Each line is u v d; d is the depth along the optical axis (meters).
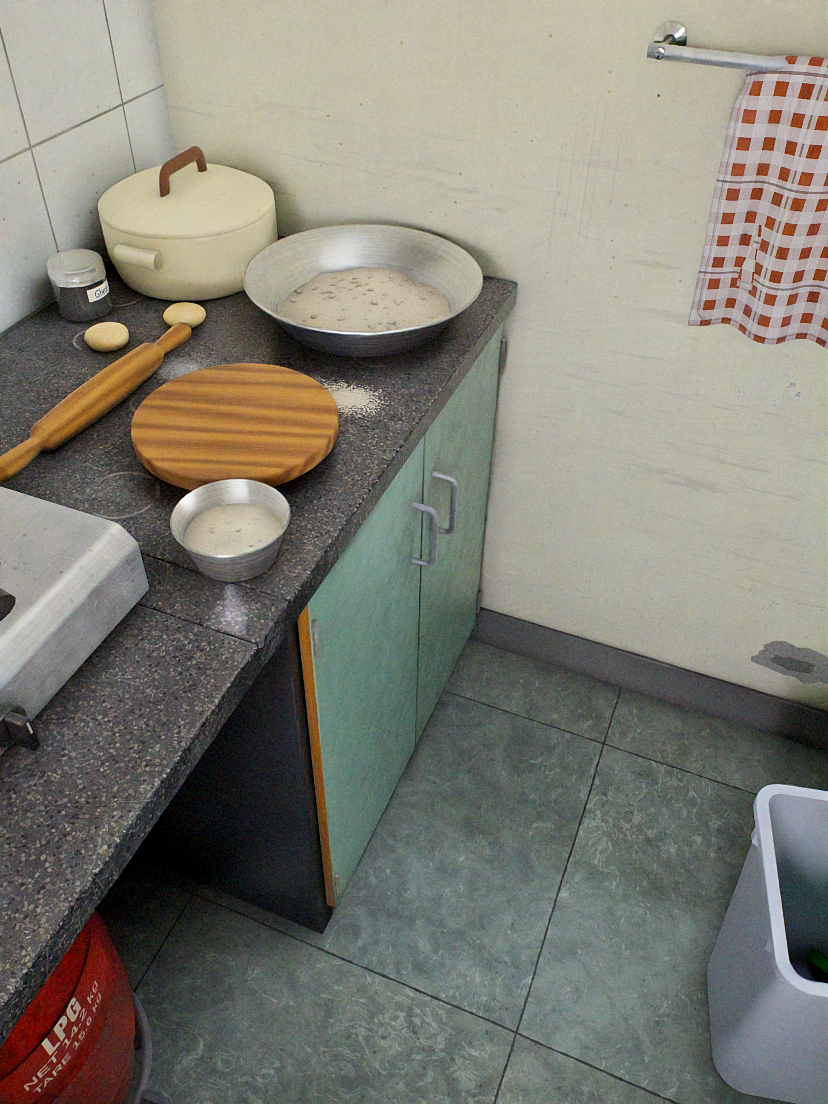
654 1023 1.357
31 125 1.167
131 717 0.755
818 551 1.462
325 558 0.913
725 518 1.490
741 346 1.295
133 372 1.092
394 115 1.278
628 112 1.158
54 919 0.628
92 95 1.252
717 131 1.132
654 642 1.730
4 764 0.719
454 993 1.384
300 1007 1.365
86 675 0.787
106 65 1.262
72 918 0.639
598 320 1.355
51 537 0.773
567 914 1.478
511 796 1.639
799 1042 1.115
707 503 1.485
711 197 1.184
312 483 0.990
